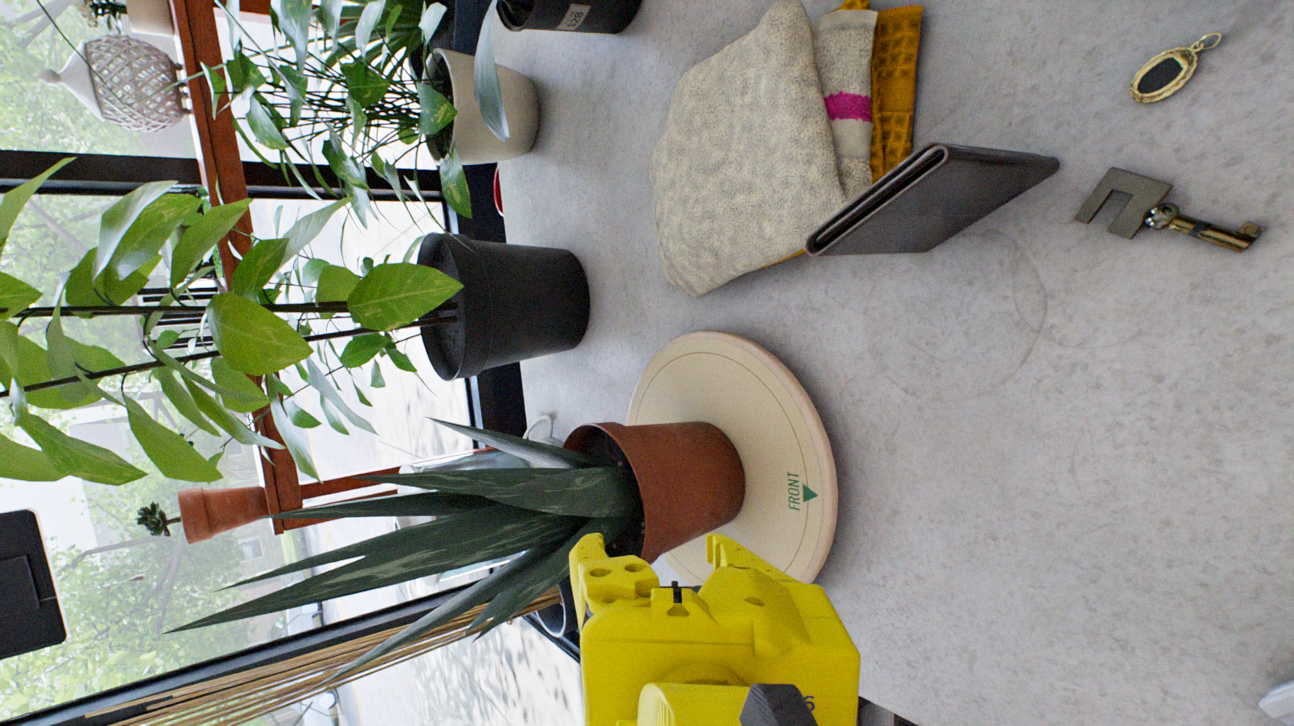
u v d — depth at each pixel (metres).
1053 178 0.317
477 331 0.640
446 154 0.748
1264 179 0.255
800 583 0.175
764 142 0.403
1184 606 0.301
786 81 0.373
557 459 0.480
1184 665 0.305
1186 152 0.274
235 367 0.509
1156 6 0.274
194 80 1.075
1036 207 0.326
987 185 0.304
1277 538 0.270
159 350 0.523
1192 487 0.291
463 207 0.692
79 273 0.519
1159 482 0.301
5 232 0.489
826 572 0.488
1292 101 0.245
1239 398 0.272
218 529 1.235
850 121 0.367
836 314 0.441
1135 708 0.325
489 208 1.791
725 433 0.523
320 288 0.643
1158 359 0.294
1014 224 0.336
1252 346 0.266
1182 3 0.267
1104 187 0.292
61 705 1.461
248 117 0.629
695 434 0.506
